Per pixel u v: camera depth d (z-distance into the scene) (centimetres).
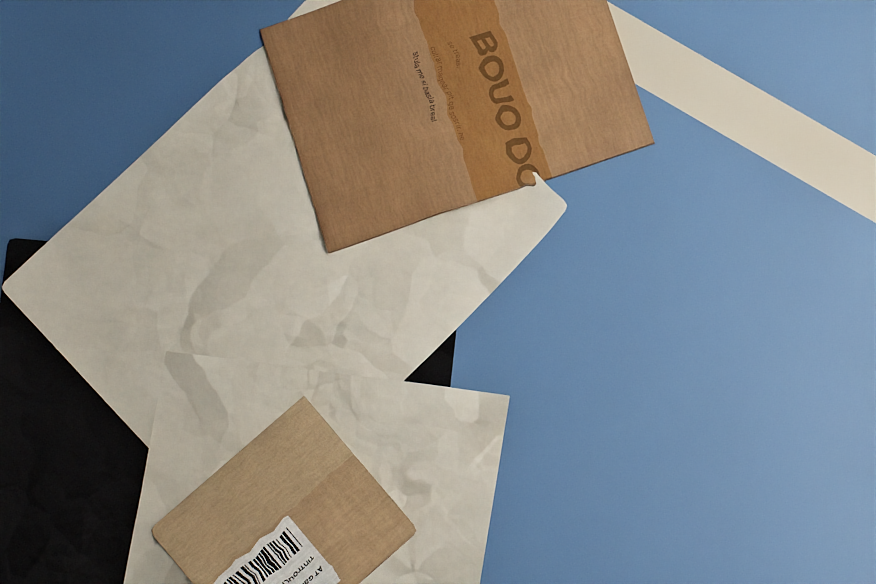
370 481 145.3
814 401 146.2
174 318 147.6
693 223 148.4
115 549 145.1
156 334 147.4
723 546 144.6
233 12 151.4
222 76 150.6
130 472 146.0
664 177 148.9
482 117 149.2
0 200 149.3
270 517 145.0
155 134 150.0
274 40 150.5
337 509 145.0
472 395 146.5
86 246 148.6
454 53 149.9
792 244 148.0
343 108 149.5
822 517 144.9
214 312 147.7
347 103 149.5
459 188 148.1
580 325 147.3
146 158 149.6
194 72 150.7
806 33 150.5
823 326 147.0
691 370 146.7
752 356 146.8
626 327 147.2
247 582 144.3
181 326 147.5
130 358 147.2
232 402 146.6
